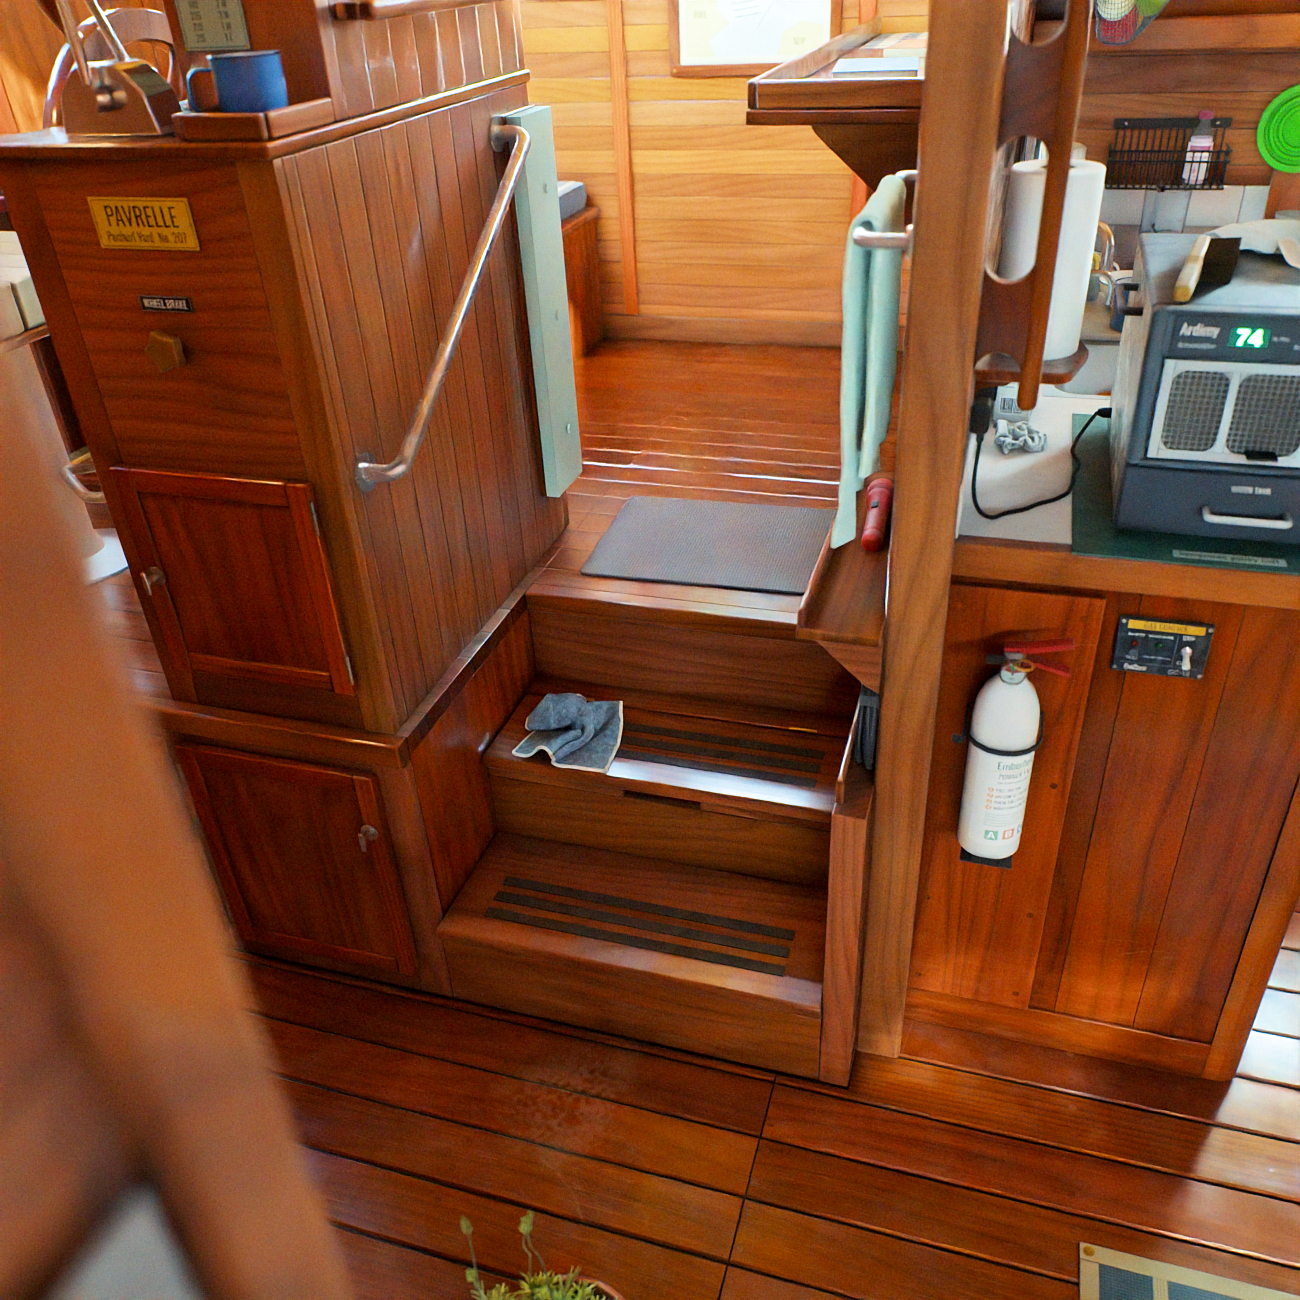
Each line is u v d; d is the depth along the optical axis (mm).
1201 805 1624
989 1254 1660
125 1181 323
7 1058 277
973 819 1625
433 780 1918
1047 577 1493
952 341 1283
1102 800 1670
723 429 2874
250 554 1682
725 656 2146
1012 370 1488
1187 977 1797
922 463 1370
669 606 2122
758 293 3387
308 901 2062
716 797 1967
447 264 1794
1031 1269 1642
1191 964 1781
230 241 1432
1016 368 1494
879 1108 1874
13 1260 286
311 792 1897
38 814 261
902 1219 1711
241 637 1781
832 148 1887
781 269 3330
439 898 2002
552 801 2125
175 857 308
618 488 2595
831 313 3354
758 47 3032
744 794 1959
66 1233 303
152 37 1780
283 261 1424
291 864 2019
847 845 1628
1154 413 1399
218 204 1409
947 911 1857
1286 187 2823
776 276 3345
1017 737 1527
